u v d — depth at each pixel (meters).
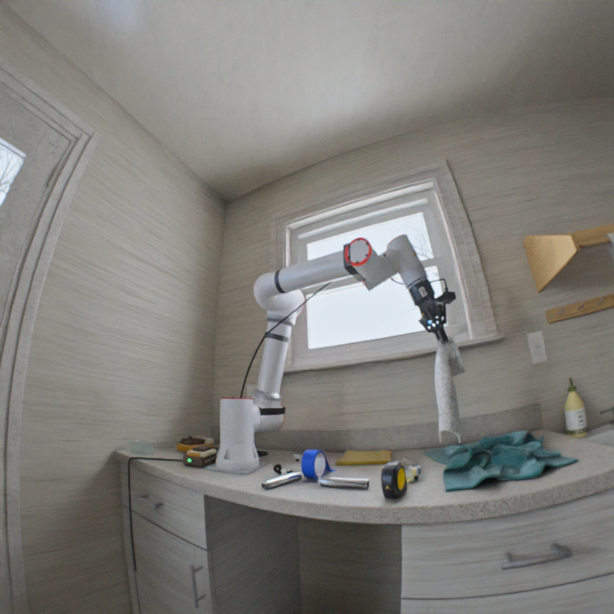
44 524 0.491
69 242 0.794
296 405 1.198
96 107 0.888
